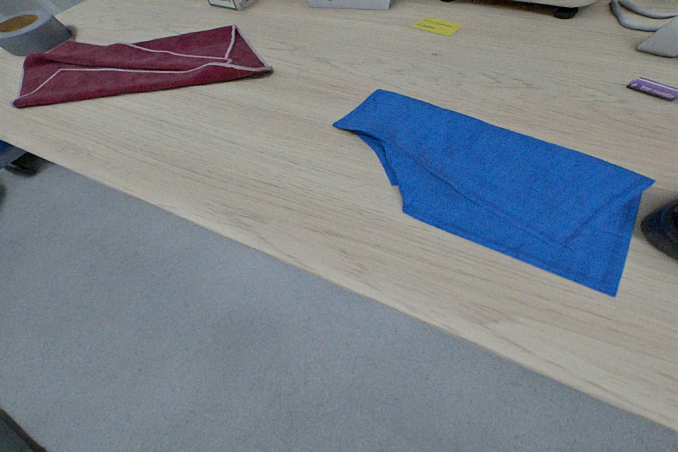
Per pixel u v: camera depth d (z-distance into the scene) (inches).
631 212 6.55
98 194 44.95
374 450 25.14
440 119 8.26
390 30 11.92
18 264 39.41
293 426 26.64
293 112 9.73
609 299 5.68
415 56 10.75
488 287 6.03
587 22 10.81
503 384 26.74
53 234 41.60
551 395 25.95
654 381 4.93
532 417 25.26
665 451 23.28
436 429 25.48
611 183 6.71
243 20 13.76
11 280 38.16
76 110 11.10
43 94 11.51
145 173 8.88
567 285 5.90
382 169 8.02
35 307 35.71
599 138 7.83
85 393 29.91
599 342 5.31
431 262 6.45
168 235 39.48
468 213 6.91
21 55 13.99
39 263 39.15
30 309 35.64
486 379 27.08
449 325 5.72
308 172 8.23
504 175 7.40
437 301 5.99
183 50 12.46
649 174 7.08
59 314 34.90
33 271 38.56
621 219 6.49
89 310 34.78
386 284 6.28
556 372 5.13
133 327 33.12
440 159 7.86
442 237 6.74
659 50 9.19
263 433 26.59
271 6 14.27
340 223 7.22
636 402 4.80
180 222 40.45
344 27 12.44
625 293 5.71
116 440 27.45
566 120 8.30
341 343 30.00
